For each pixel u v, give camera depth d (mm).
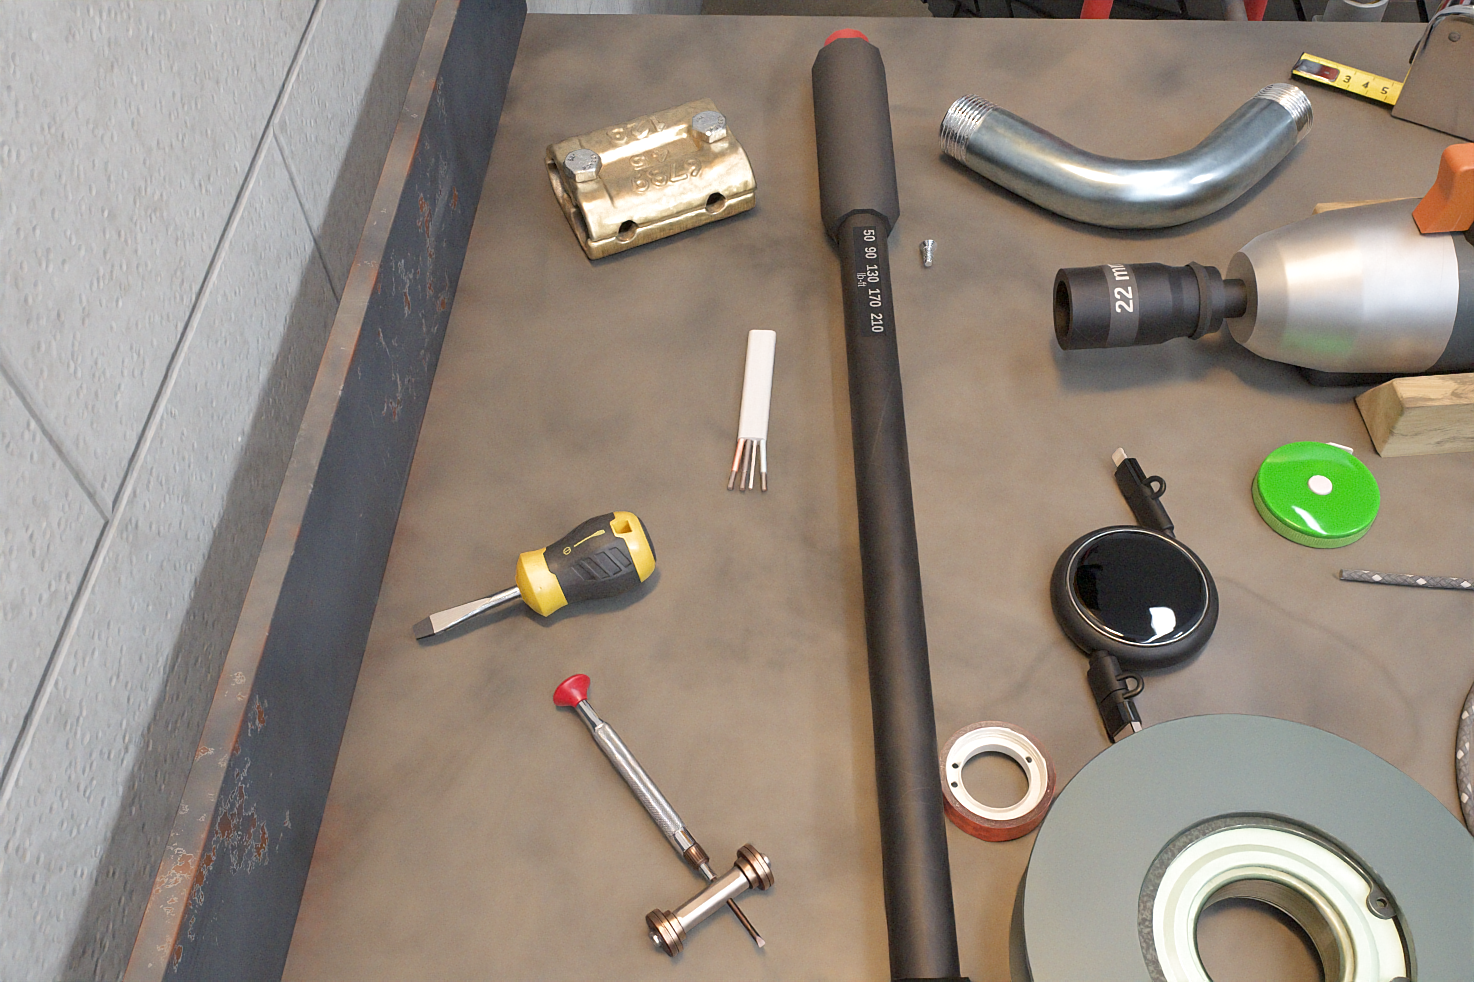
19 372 406
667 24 804
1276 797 475
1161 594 547
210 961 426
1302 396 627
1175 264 678
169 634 504
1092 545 563
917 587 542
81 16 434
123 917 477
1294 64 766
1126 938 448
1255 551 578
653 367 648
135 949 401
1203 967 449
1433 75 707
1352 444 610
